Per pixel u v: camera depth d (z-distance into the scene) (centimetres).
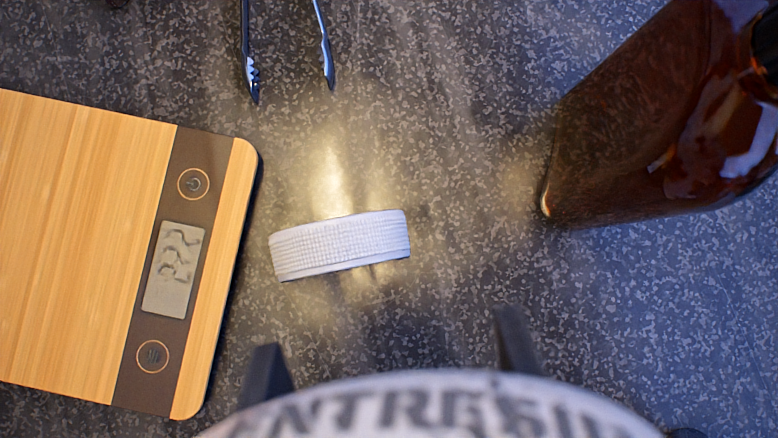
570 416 5.8
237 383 34.9
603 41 37.1
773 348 35.8
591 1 37.3
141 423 34.6
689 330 35.8
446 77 36.7
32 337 32.8
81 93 36.0
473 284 35.7
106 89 36.1
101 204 33.5
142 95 36.1
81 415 34.5
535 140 36.5
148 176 33.7
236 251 33.5
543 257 35.9
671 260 36.1
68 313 32.9
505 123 36.5
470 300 35.6
